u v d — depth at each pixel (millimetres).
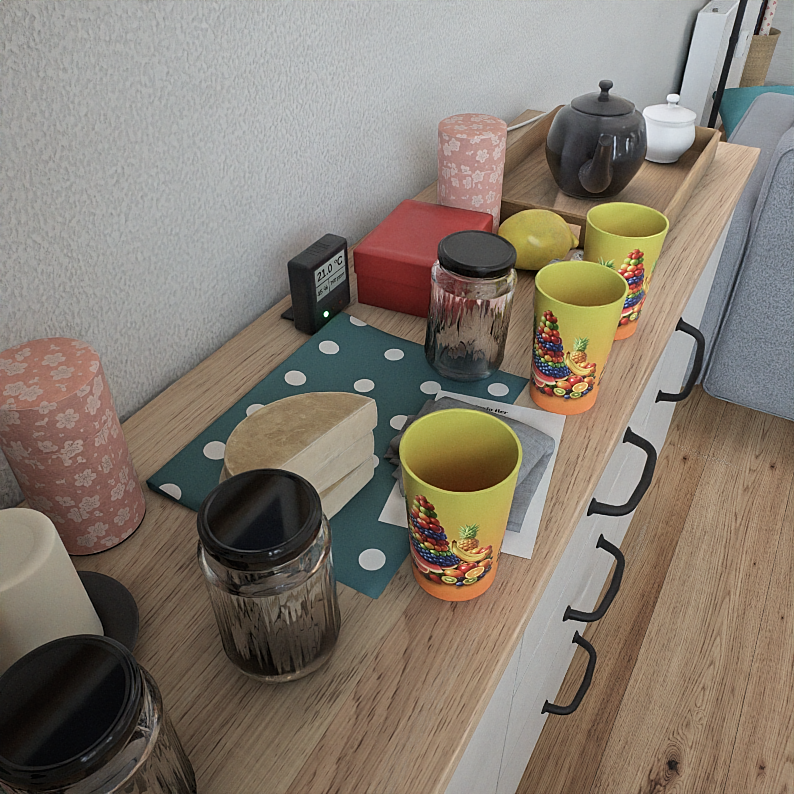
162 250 694
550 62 1449
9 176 538
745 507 1666
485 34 1156
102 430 524
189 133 678
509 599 541
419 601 540
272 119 774
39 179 560
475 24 1115
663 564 1545
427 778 443
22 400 479
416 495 473
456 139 845
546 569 562
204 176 712
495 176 880
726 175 1129
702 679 1346
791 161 1366
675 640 1408
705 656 1381
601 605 895
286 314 830
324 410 572
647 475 796
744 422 1889
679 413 1918
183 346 763
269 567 408
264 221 816
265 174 792
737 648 1394
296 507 431
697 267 913
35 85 533
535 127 1170
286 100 784
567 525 595
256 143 764
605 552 1145
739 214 1487
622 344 788
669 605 1468
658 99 2460
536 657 772
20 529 449
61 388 489
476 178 870
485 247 671
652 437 1260
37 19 519
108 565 567
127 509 575
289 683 491
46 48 532
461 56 1107
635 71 2067
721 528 1619
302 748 458
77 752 321
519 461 472
